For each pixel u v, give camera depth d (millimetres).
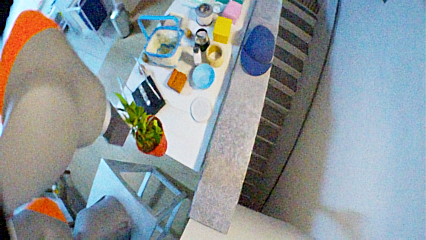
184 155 612
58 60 63
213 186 536
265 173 2778
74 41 1572
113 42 1563
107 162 557
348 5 1011
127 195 522
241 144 576
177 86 636
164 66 693
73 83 92
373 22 615
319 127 1416
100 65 1476
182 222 1202
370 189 536
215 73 700
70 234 198
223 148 569
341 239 635
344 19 1117
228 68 710
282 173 2046
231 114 599
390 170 397
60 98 63
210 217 511
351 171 776
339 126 1063
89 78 131
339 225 713
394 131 412
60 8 918
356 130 820
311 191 1230
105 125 190
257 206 2577
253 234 633
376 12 547
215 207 520
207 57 667
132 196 523
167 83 636
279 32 2185
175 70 652
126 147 1301
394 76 424
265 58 617
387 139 471
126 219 485
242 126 591
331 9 1444
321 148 1280
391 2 311
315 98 1651
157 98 634
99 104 152
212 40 742
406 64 285
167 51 708
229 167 555
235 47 741
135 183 1237
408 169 242
